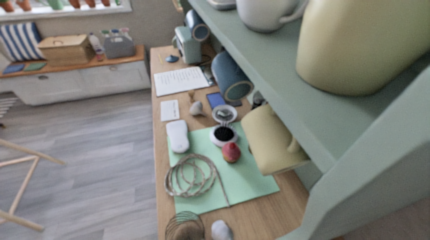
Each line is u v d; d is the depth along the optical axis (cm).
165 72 99.2
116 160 161.7
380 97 17.5
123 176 150.2
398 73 15.3
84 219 127.0
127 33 209.6
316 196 14.5
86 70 201.5
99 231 121.4
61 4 194.5
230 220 45.8
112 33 205.1
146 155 165.1
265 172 25.5
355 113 15.9
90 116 204.6
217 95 81.7
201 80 92.6
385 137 8.7
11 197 139.6
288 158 23.5
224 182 52.9
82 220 126.6
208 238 43.1
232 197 49.7
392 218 33.6
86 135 183.8
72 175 151.7
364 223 33.1
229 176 54.2
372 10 12.4
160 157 59.9
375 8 12.3
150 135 182.5
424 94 7.1
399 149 8.3
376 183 10.3
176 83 91.0
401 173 10.1
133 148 171.0
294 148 23.1
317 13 15.2
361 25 13.0
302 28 17.7
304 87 18.9
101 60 203.1
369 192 11.8
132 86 229.8
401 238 32.8
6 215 106.9
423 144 7.5
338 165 11.7
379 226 36.3
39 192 141.8
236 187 51.7
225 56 40.3
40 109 214.9
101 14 205.1
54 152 169.2
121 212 129.8
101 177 149.9
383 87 16.9
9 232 122.5
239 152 56.3
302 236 28.3
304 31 17.3
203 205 48.3
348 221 22.5
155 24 226.3
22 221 113.1
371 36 13.0
